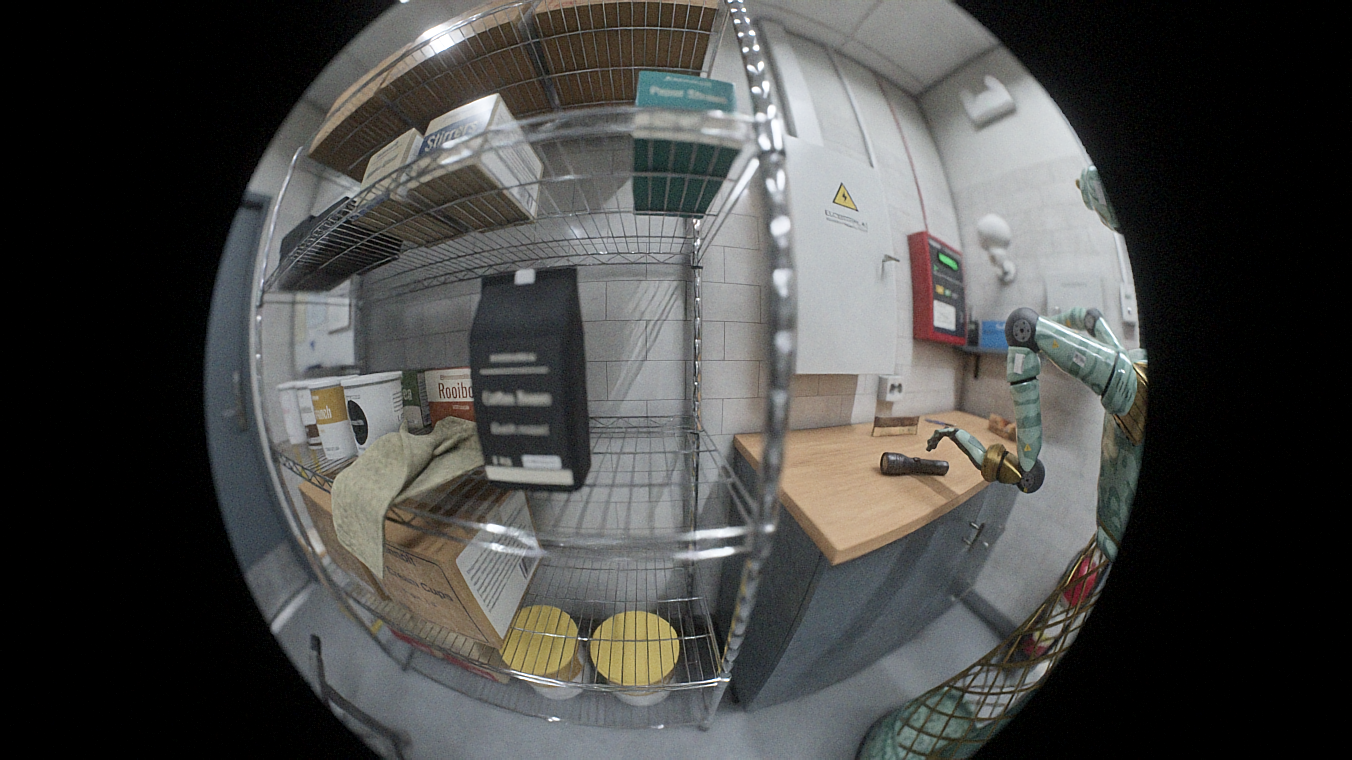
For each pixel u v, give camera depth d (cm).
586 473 32.0
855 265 52.0
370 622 34.8
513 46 17.5
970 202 55.7
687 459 69.9
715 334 65.3
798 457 53.3
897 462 38.9
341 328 47.8
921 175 62.2
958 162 51.9
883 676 40.9
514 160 26.2
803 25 38.0
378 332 53.3
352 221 16.2
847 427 71.3
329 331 46.5
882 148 59.3
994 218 39.7
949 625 46.0
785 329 20.0
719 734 36.4
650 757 28.3
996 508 37.7
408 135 14.8
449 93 22.3
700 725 39.0
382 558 16.6
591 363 63.4
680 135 20.7
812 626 30.8
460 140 13.9
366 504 17.0
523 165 29.0
